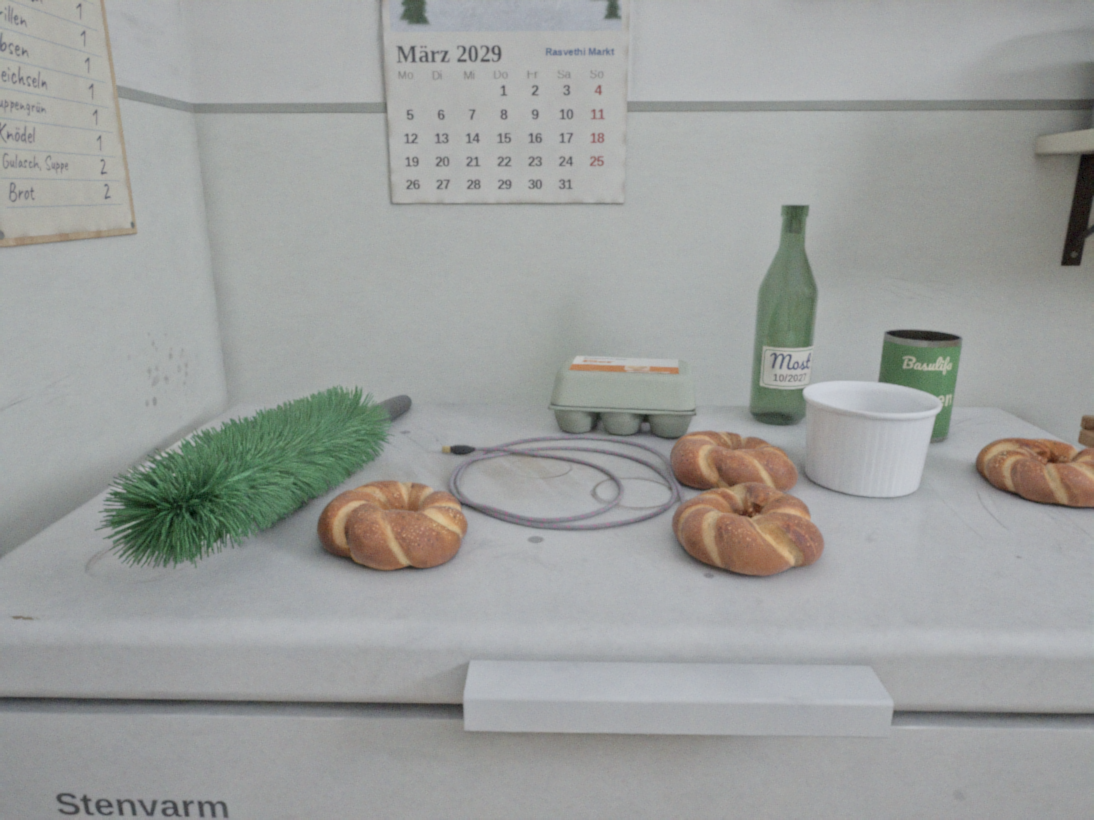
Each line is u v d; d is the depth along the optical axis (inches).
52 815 19.92
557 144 37.81
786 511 21.45
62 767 19.49
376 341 40.96
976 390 40.85
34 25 26.23
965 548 22.10
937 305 39.66
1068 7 35.76
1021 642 17.80
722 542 20.35
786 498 22.11
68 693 18.75
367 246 39.58
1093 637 17.84
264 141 38.28
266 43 37.08
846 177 38.04
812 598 19.40
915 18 36.05
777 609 18.89
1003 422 34.14
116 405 31.50
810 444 27.00
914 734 18.57
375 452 29.77
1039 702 18.05
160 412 34.98
